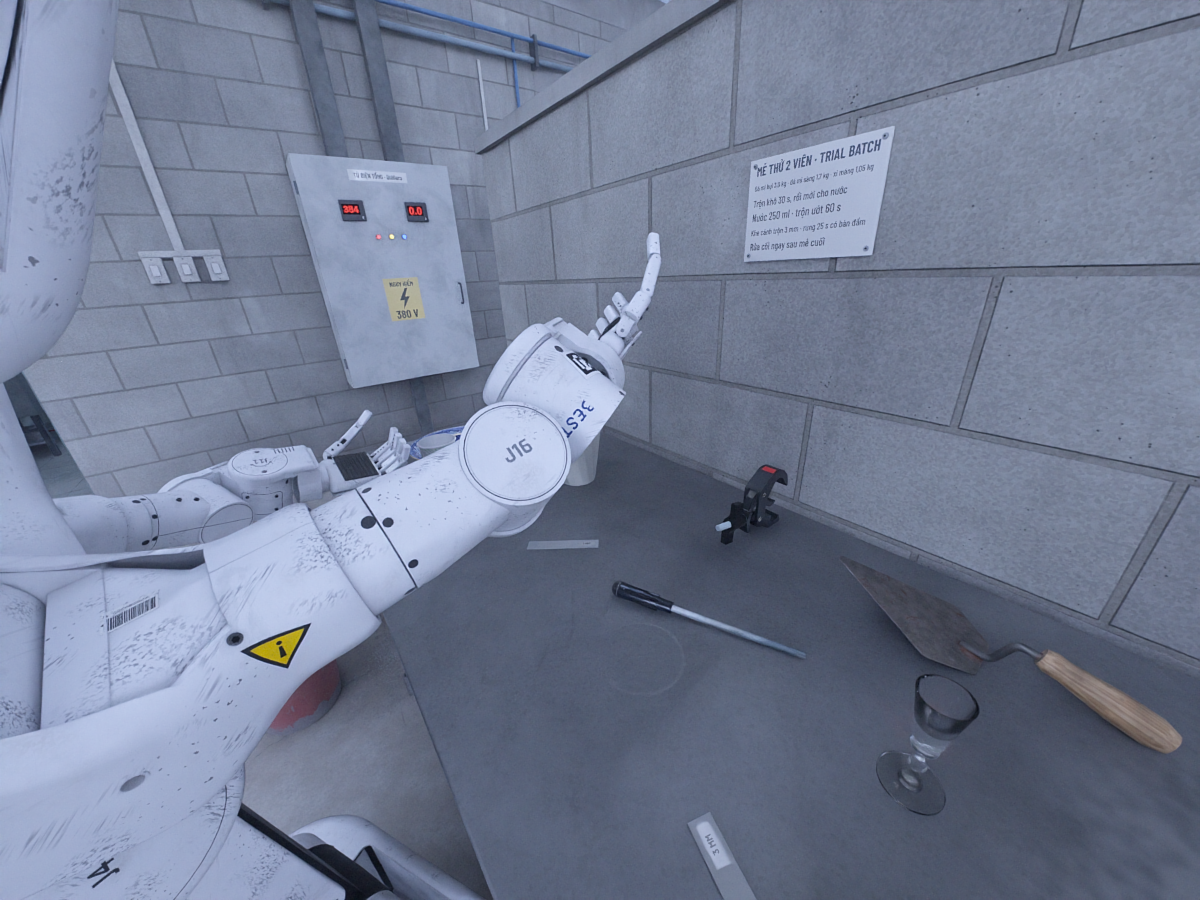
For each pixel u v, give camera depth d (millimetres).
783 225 667
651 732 414
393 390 2892
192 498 582
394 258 2444
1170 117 367
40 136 100
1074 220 431
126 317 2043
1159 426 423
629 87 831
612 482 910
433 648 522
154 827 181
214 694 184
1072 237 435
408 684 1377
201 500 589
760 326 753
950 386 556
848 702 431
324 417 2690
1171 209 381
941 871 306
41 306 110
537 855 329
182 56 1904
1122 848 309
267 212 2243
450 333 2761
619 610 566
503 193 1327
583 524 764
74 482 3064
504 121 1185
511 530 343
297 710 1215
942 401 568
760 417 806
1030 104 432
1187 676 432
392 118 2352
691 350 896
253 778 1131
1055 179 433
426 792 1084
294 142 2224
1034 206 451
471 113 2681
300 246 2369
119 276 1990
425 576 259
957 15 454
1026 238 462
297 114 2198
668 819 347
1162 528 440
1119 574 476
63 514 447
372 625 242
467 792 372
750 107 659
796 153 622
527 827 346
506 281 1475
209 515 583
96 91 107
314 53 2083
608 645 514
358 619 231
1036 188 446
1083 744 379
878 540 690
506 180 1291
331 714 1296
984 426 539
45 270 108
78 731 151
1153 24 360
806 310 680
